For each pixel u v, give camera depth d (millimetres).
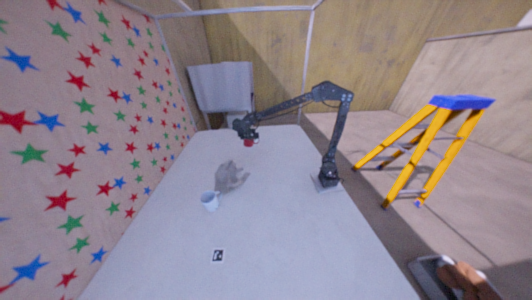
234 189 763
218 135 1335
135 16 680
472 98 831
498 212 1185
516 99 1797
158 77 864
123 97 608
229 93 1808
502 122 1939
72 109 414
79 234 405
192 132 1347
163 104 910
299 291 392
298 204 663
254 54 2856
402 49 2918
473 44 2154
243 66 1601
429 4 2409
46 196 341
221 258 479
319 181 761
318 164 906
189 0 1846
